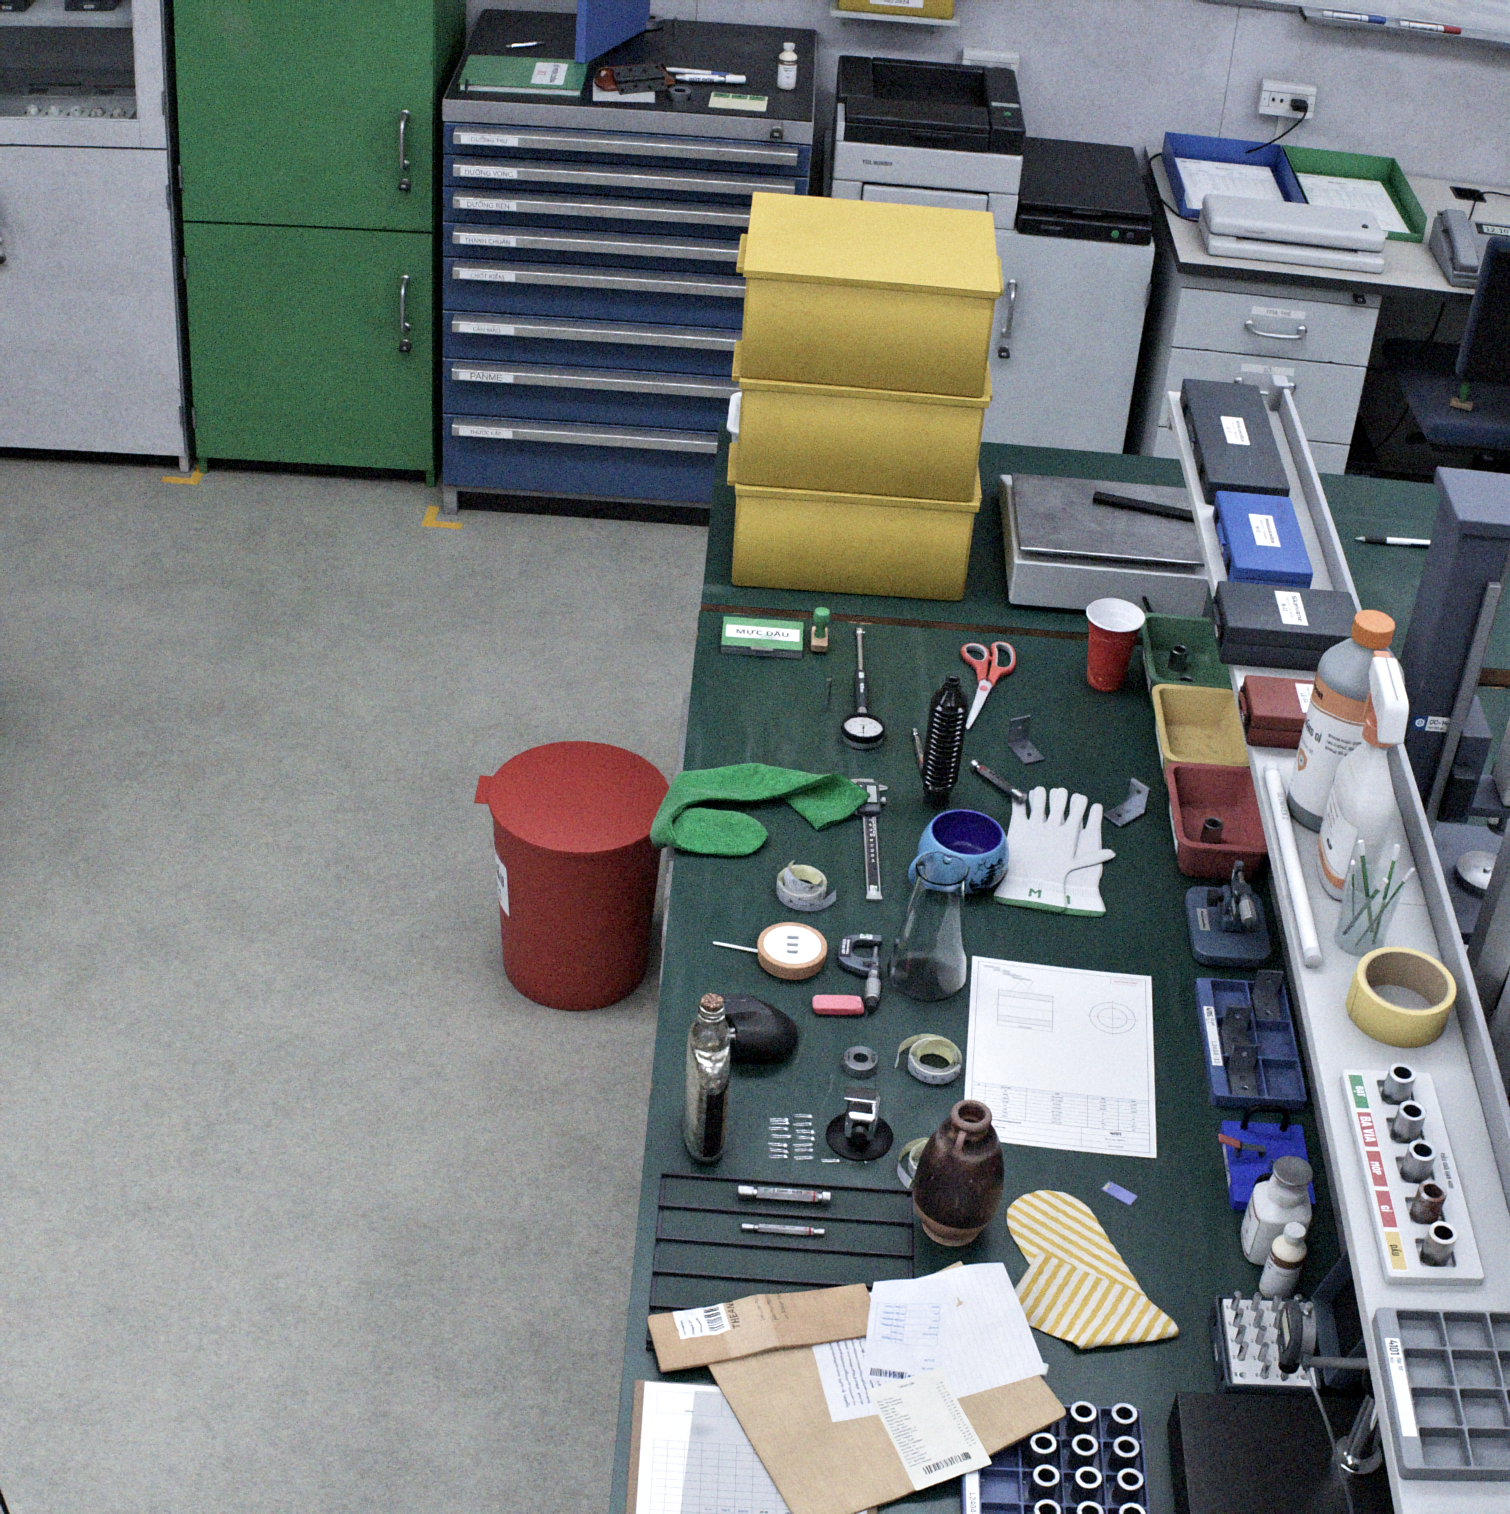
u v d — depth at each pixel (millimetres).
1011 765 3058
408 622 4690
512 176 4506
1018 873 2876
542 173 4500
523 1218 3448
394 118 4591
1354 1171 1940
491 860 4110
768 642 3227
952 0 4737
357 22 4472
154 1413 3108
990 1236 2400
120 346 4920
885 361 3146
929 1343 2252
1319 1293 2291
